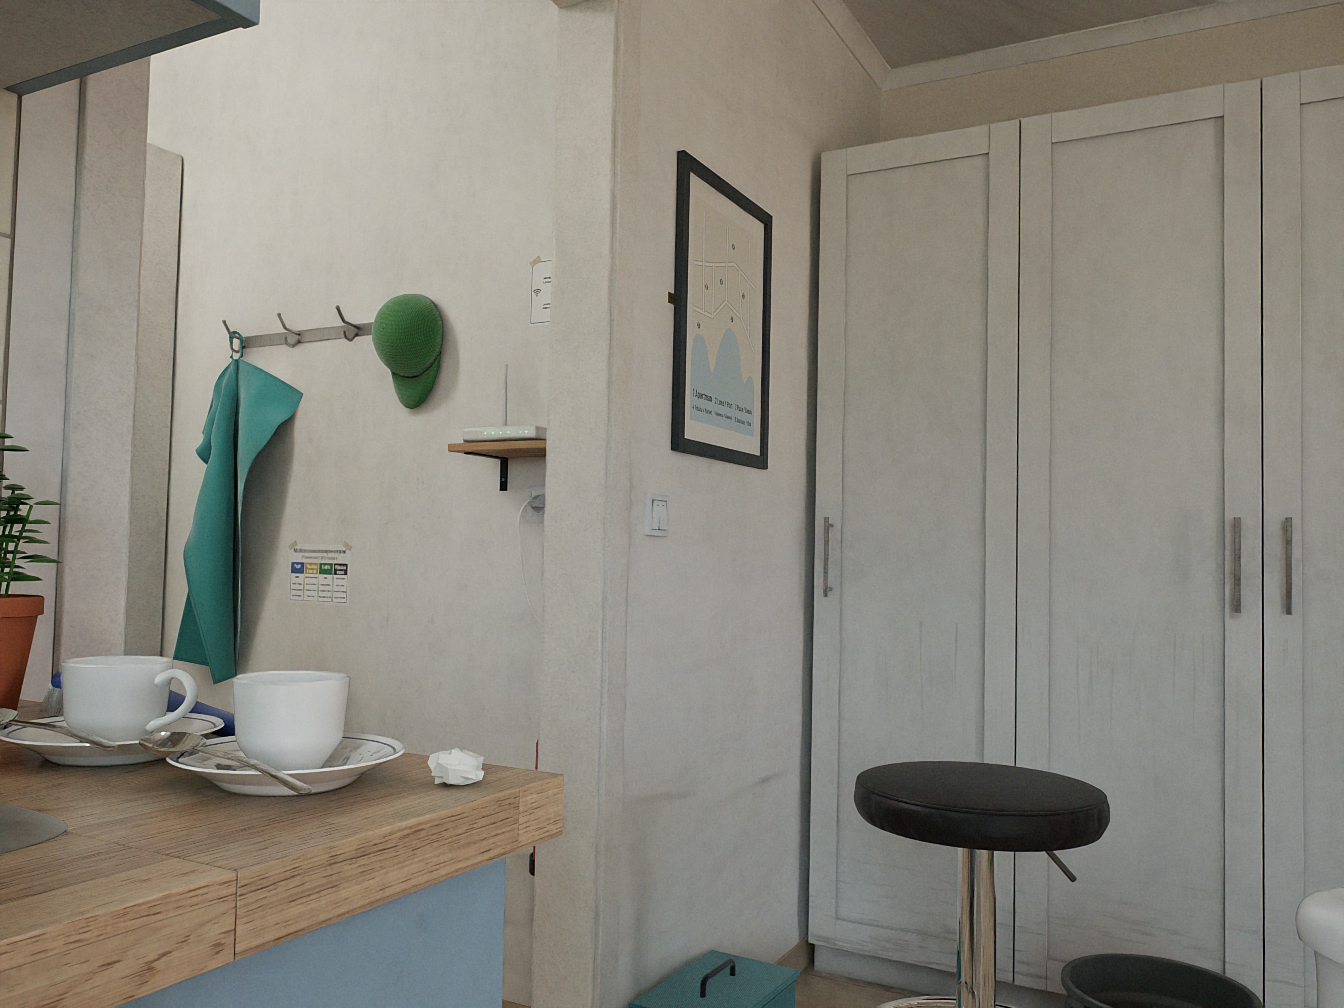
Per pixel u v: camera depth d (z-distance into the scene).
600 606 1.872
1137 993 2.020
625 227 1.926
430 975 0.618
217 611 2.683
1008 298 2.516
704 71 2.236
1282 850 2.198
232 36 2.888
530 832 0.637
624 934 1.942
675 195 2.121
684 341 2.115
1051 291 2.478
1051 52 3.070
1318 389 2.216
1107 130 2.430
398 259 2.563
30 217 0.993
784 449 2.621
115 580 1.055
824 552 2.655
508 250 2.407
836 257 2.725
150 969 0.416
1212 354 2.313
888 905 2.587
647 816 2.017
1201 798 2.280
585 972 1.847
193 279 2.914
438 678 2.441
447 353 2.476
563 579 1.909
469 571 2.414
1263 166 2.277
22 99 0.987
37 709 0.885
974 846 1.444
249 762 0.569
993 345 2.527
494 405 2.404
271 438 2.738
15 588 0.981
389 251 2.578
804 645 2.738
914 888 2.559
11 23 0.847
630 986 1.960
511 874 2.318
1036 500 2.463
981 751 2.501
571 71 1.956
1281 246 2.254
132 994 0.409
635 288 1.981
